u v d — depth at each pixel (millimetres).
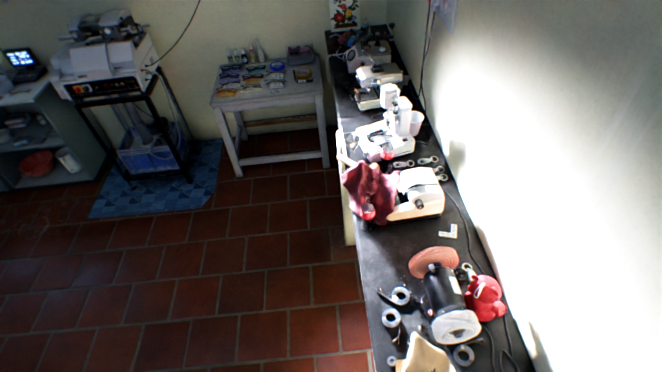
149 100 2263
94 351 1951
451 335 983
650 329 597
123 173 2663
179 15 2413
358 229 1371
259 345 1915
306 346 1894
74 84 2149
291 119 3002
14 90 2347
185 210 2604
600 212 691
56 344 1991
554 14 759
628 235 627
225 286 2167
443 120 1565
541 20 806
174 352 1920
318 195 2607
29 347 1989
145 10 2373
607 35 624
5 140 2597
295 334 1941
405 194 1439
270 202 2598
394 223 1353
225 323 2011
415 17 1812
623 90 604
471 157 1302
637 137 586
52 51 2507
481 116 1181
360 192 1352
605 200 674
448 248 1072
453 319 936
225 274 2225
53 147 3063
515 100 959
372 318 1135
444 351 1051
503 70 1004
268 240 2373
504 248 1117
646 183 578
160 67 2483
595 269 720
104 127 2980
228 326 1998
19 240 2528
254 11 2435
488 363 1019
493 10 1019
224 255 2318
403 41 2118
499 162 1091
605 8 620
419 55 1819
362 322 1959
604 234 686
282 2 2408
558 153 802
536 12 821
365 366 1805
